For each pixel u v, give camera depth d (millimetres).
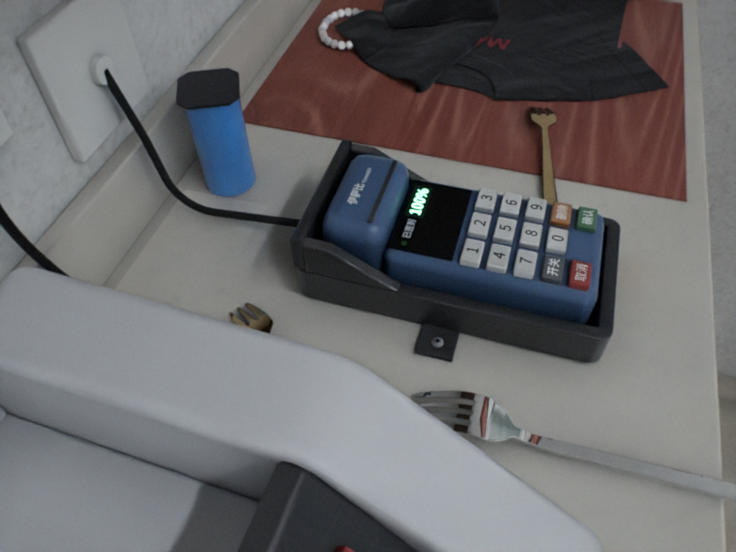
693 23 647
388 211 396
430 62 584
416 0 641
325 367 197
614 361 393
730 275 1114
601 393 379
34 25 348
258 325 404
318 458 181
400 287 395
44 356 201
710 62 850
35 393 210
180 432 191
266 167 517
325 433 185
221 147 458
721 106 890
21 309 213
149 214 475
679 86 575
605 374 387
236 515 213
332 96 576
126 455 228
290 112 561
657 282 432
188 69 503
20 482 221
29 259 376
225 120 443
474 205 415
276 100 573
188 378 195
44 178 384
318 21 661
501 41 625
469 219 407
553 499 339
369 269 391
